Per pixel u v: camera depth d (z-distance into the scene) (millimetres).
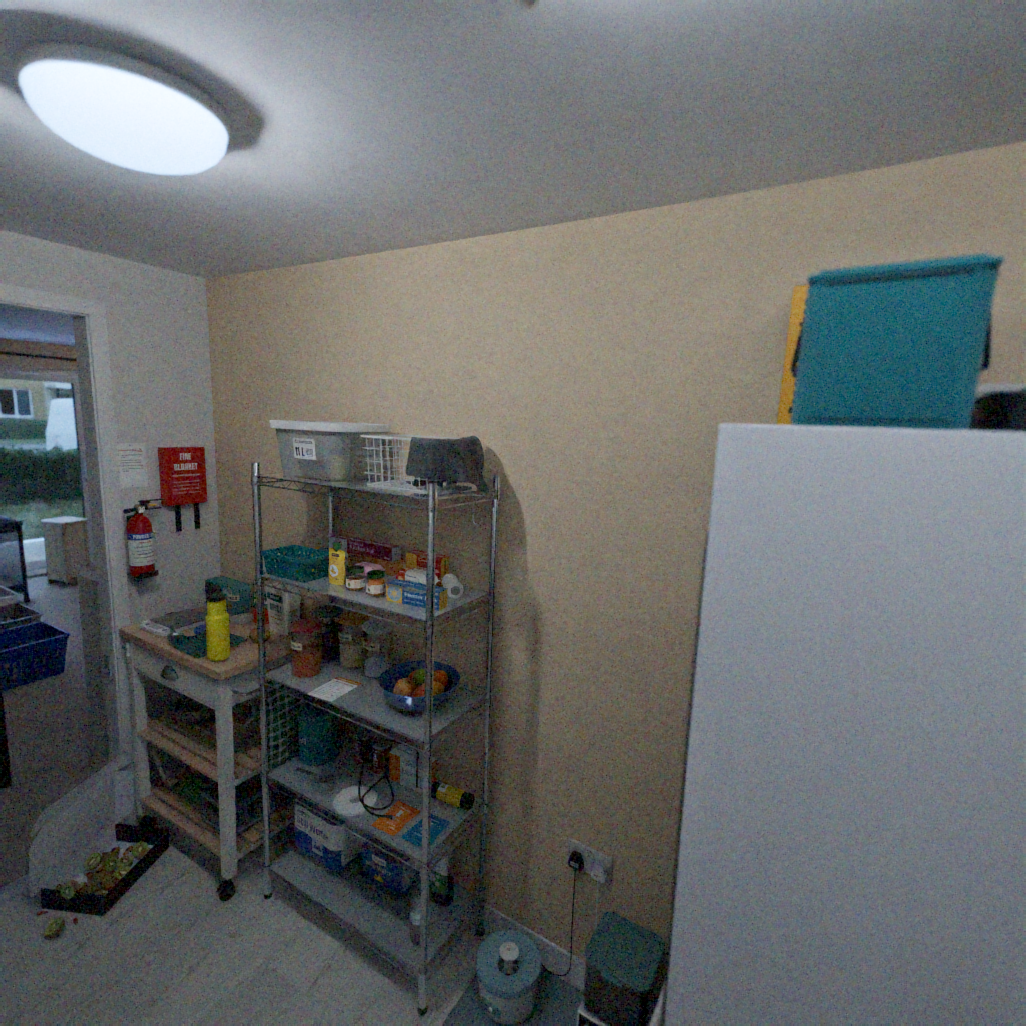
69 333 4738
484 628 1898
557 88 948
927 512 769
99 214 1689
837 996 908
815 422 835
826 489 827
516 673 1851
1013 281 1119
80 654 4152
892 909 852
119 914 2074
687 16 777
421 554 1907
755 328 1360
